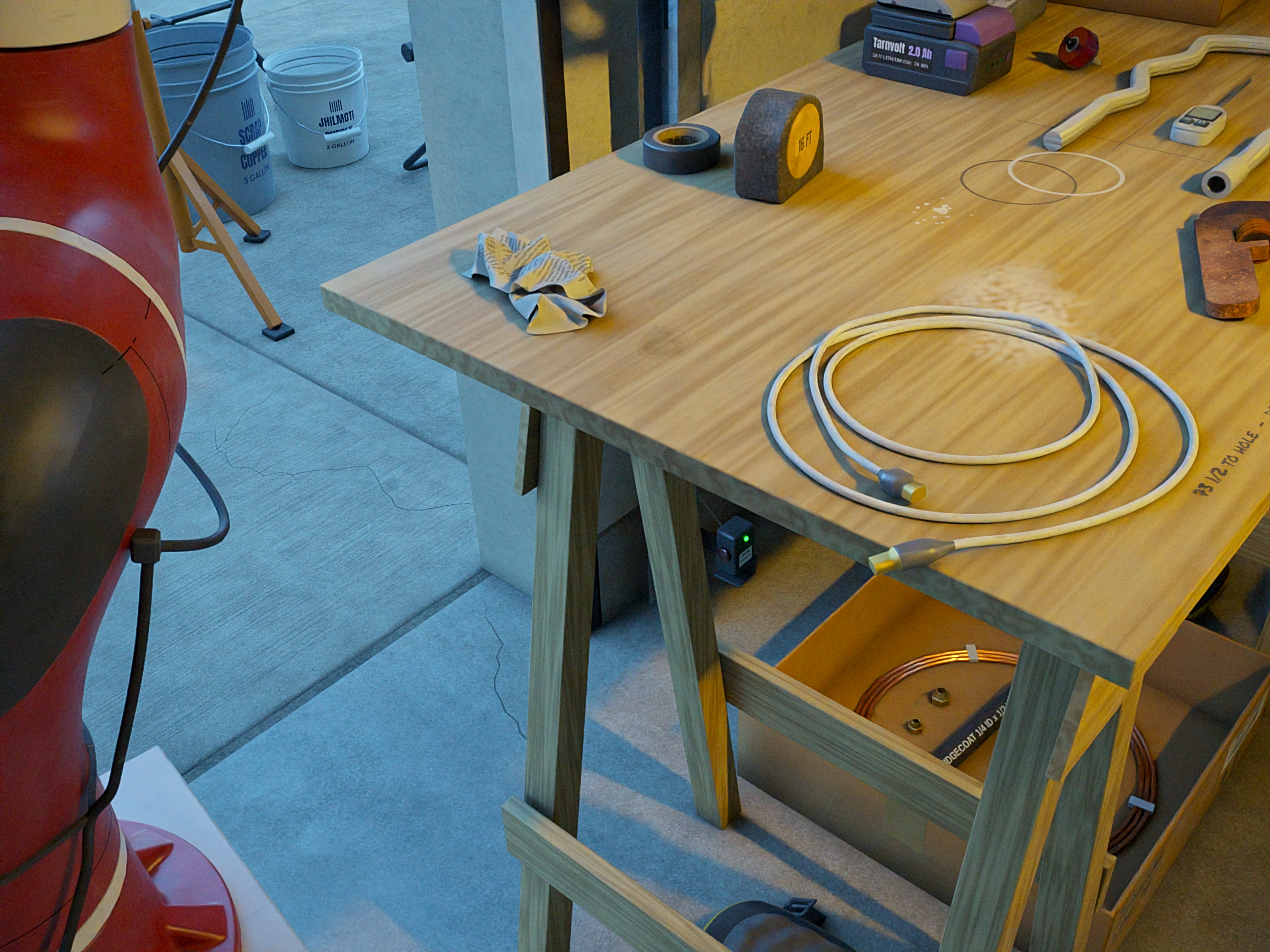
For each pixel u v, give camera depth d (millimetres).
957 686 1591
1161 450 656
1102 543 597
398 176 3014
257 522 1927
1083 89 1097
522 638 1698
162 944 634
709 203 928
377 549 1863
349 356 2327
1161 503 620
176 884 684
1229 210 859
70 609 459
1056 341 739
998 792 795
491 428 1635
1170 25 1236
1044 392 705
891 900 1347
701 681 1255
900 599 1675
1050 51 1183
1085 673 715
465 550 1854
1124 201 907
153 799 745
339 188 2968
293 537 1894
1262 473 637
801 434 680
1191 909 1324
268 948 661
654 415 700
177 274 596
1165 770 1469
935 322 764
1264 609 1692
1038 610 561
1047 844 1008
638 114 1392
